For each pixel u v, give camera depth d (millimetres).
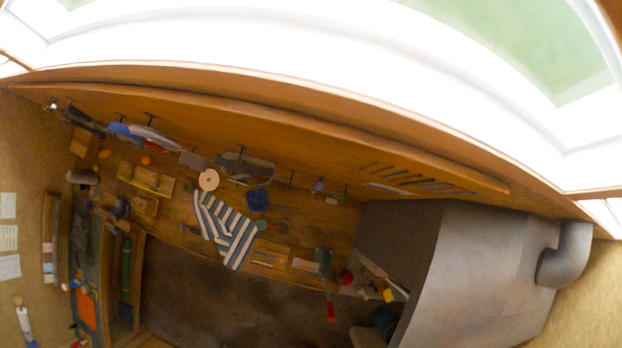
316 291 2010
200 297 1997
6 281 438
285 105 245
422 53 172
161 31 189
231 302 1994
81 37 197
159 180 1231
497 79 162
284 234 1113
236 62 180
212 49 183
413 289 512
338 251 1196
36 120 765
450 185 299
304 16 175
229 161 472
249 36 184
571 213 215
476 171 242
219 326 1954
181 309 1974
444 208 497
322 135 259
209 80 210
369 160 311
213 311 1978
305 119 251
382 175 388
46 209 897
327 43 182
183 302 1986
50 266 888
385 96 176
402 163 275
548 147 171
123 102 310
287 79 181
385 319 1711
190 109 280
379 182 471
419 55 177
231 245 1200
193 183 1244
